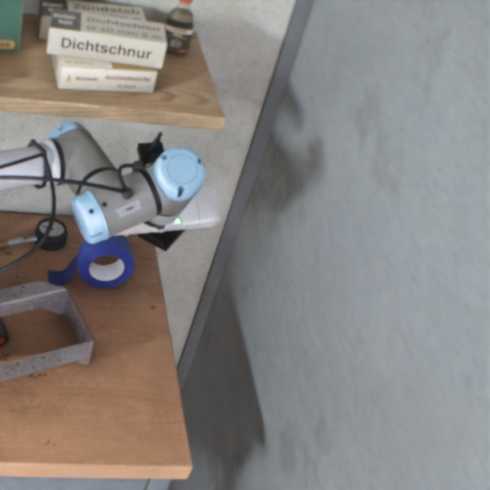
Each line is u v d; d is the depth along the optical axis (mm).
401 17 914
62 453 1121
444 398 799
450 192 806
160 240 1165
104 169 964
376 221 970
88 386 1214
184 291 1684
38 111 1035
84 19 1049
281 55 1278
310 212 1179
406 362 881
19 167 963
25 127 1355
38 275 1366
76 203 937
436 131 836
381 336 944
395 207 923
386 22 952
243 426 1429
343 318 1051
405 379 881
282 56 1279
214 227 1559
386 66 952
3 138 1368
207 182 1475
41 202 1478
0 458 1099
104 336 1292
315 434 1117
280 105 1320
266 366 1331
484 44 744
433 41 842
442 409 801
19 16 1064
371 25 993
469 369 757
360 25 1025
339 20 1092
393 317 917
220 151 1425
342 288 1059
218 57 1284
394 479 888
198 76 1138
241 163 1449
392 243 927
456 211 793
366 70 1007
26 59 1095
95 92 1059
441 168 824
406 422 872
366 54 1007
